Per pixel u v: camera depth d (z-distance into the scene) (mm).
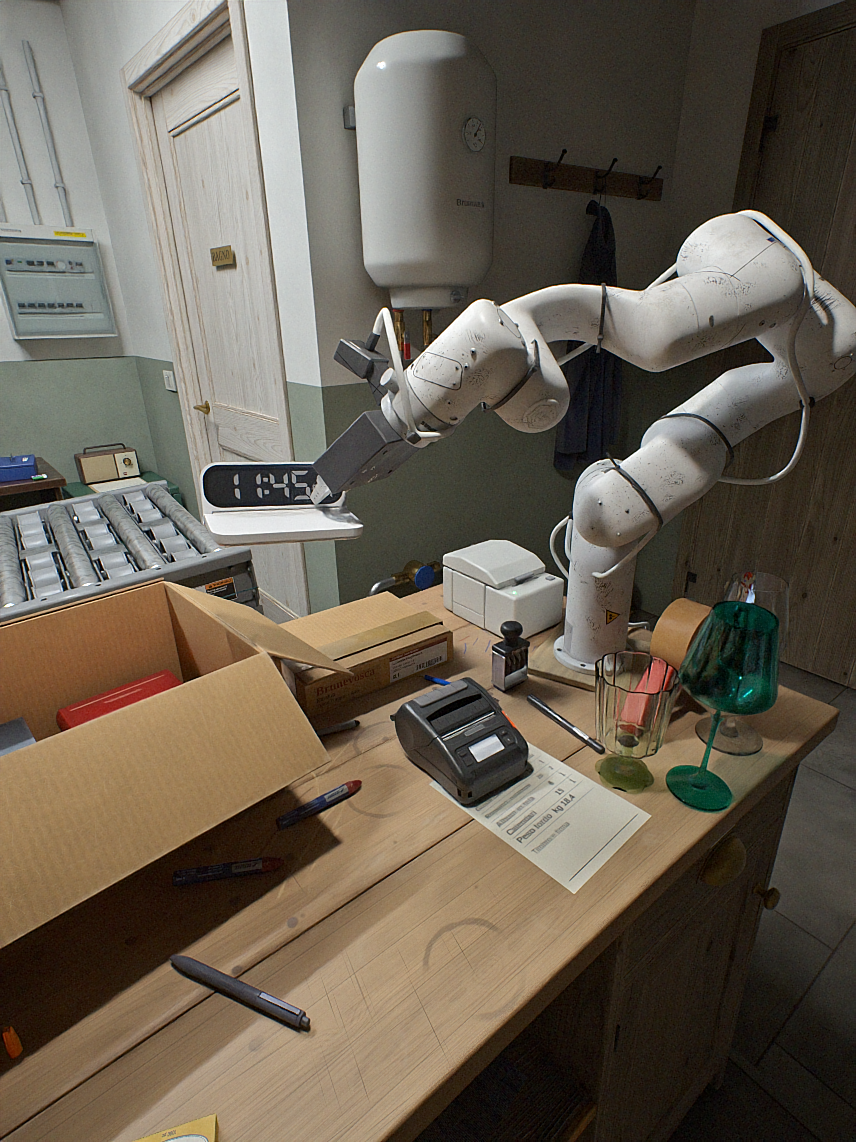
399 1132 456
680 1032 979
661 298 635
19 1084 485
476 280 1608
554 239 2154
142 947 580
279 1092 473
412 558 2180
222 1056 496
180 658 910
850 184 2027
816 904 1573
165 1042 506
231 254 2106
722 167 2293
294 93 1513
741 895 976
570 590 956
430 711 770
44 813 516
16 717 792
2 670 766
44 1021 525
